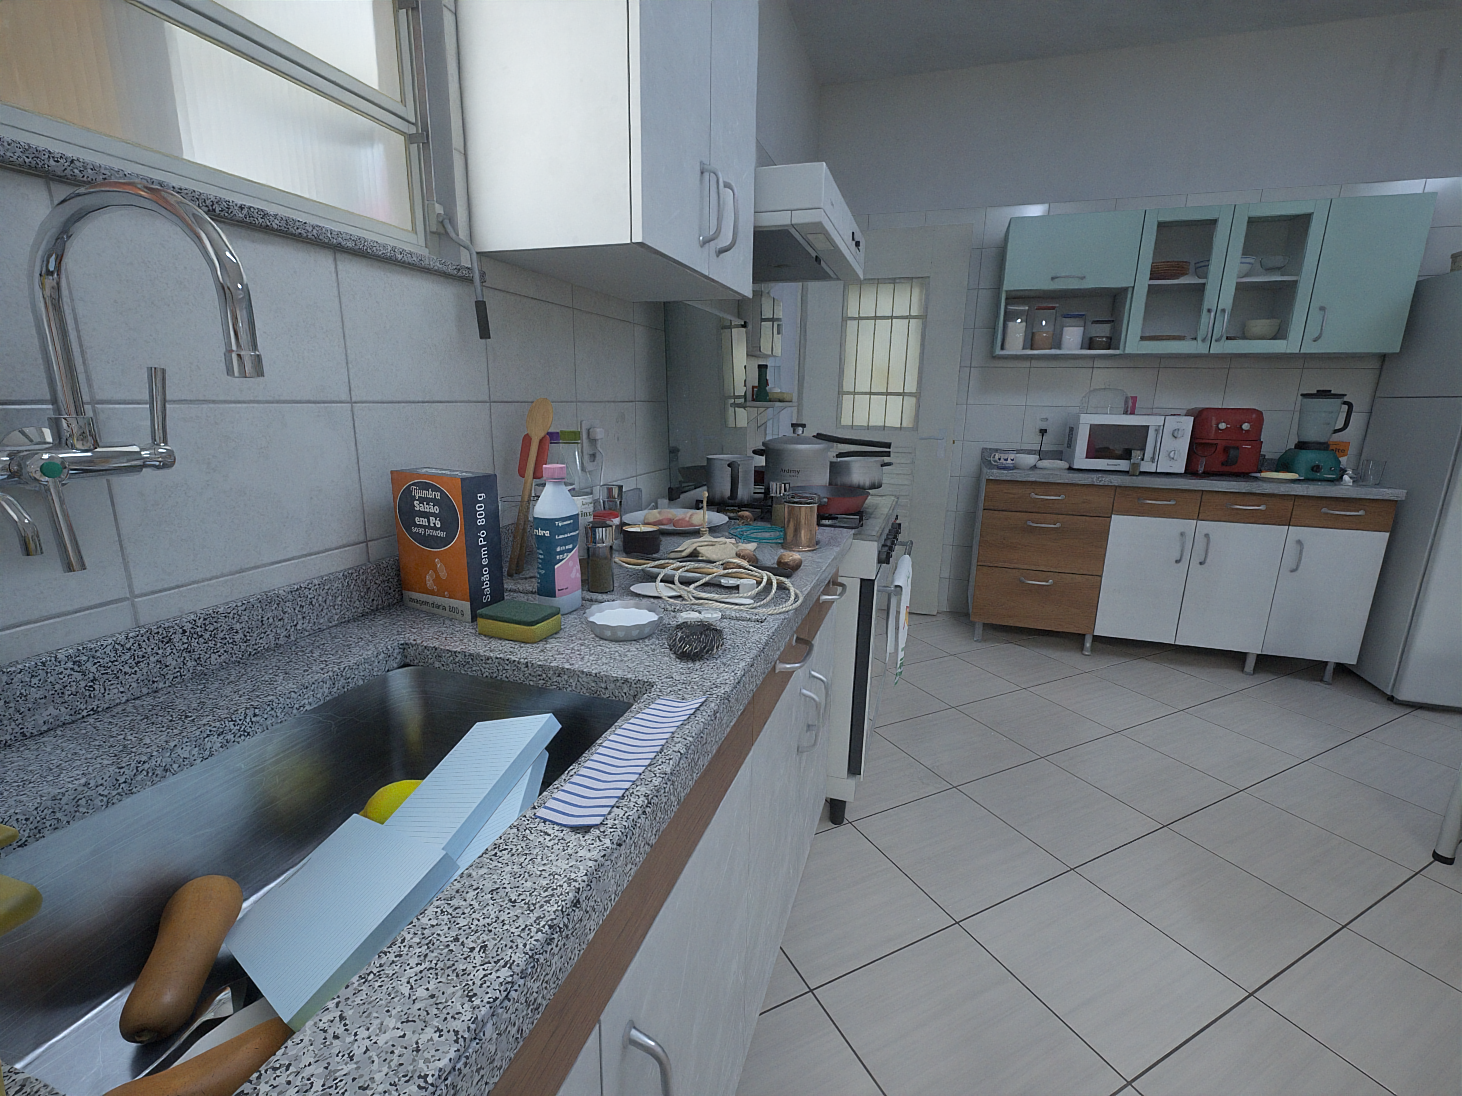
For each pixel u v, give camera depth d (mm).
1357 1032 1310
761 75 2536
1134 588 3054
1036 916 1591
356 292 910
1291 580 2856
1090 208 3249
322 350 869
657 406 1890
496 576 951
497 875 442
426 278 1028
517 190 1066
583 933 427
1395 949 1513
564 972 408
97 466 587
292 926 561
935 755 2304
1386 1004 1373
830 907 1607
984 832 1897
